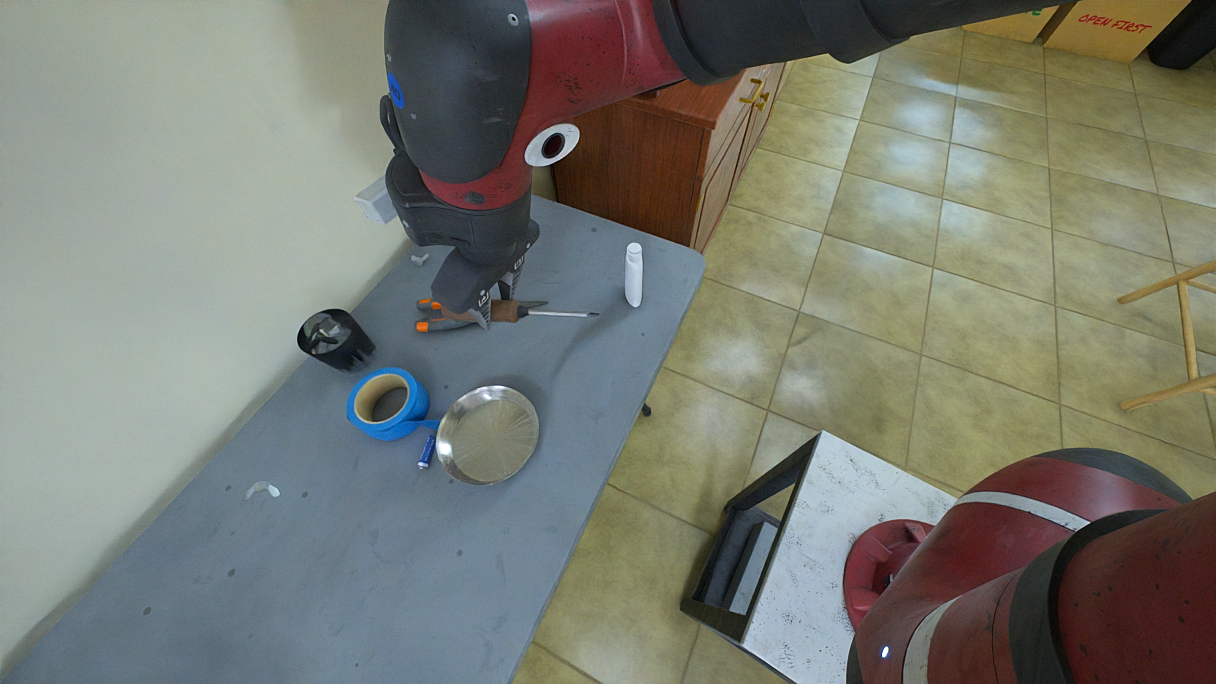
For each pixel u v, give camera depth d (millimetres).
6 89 382
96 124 438
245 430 667
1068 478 284
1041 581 118
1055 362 1535
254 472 634
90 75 422
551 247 853
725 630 635
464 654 521
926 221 1890
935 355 1553
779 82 1870
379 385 675
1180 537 84
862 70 2505
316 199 675
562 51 253
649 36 278
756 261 1782
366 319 769
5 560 498
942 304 1665
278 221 635
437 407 683
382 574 565
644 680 1089
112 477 564
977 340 1583
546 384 702
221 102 523
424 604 548
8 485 477
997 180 2020
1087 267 1753
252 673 514
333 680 510
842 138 2188
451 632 533
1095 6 2402
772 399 1472
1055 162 2082
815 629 540
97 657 523
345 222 736
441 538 587
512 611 544
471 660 518
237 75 527
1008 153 2118
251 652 524
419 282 811
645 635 1136
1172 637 79
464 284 388
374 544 584
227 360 642
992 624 137
